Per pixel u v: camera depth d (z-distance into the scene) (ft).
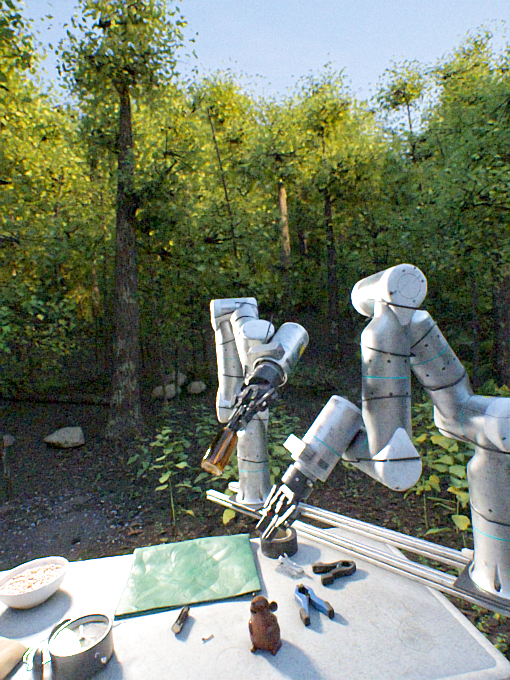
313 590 2.935
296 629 2.525
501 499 2.567
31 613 2.894
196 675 2.208
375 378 2.531
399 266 2.482
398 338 2.493
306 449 2.679
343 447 2.773
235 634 2.519
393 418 2.479
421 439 8.622
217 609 2.788
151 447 18.870
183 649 2.418
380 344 2.512
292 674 2.168
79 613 2.854
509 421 2.517
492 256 14.244
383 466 2.424
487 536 2.633
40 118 34.222
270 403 2.734
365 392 2.609
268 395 2.718
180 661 2.321
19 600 2.841
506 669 2.102
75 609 2.906
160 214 23.884
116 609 2.836
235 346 4.657
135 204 20.619
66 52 19.540
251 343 3.353
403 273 2.470
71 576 3.383
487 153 14.570
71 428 20.422
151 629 2.624
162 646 2.457
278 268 44.089
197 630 2.582
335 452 2.741
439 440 8.508
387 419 2.486
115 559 3.635
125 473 15.019
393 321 2.498
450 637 2.362
